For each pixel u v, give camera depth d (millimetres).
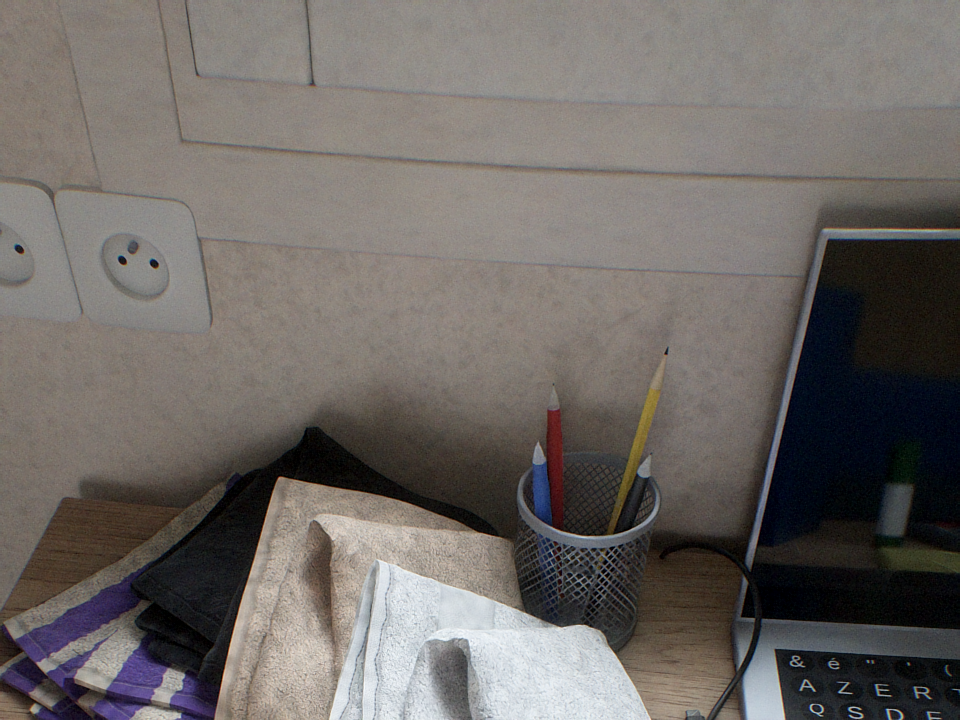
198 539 694
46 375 768
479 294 685
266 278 695
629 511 630
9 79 636
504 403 737
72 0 600
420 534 643
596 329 692
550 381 721
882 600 697
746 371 701
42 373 767
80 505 801
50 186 674
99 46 613
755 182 618
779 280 659
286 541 652
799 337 619
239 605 638
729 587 750
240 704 620
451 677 595
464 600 631
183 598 658
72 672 648
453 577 651
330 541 608
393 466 784
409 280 684
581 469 767
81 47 614
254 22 587
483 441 760
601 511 713
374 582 618
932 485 657
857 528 674
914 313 608
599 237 647
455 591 631
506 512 801
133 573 726
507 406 738
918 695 672
